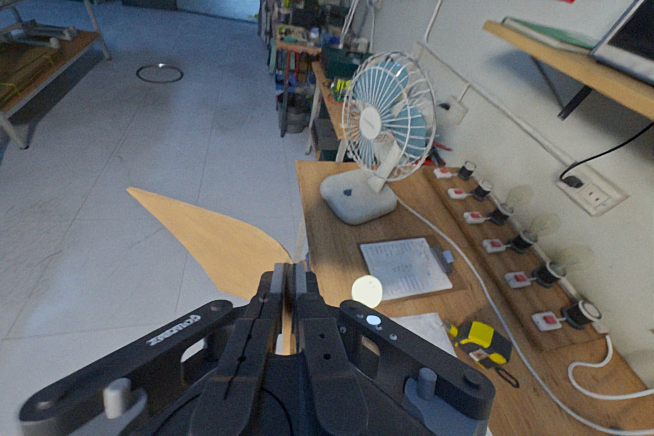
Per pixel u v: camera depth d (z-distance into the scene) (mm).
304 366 79
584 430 481
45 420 58
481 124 979
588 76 415
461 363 84
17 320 1059
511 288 632
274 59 2929
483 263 709
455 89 1106
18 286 1141
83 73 2365
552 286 653
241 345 78
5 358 975
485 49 960
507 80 877
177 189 1672
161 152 1872
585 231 671
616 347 614
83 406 64
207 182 1762
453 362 84
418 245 703
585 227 670
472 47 1018
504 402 487
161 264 1327
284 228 1627
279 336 1206
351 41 1923
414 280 626
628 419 509
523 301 613
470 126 1029
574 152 693
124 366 74
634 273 584
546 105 759
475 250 718
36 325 1060
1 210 1356
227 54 3276
